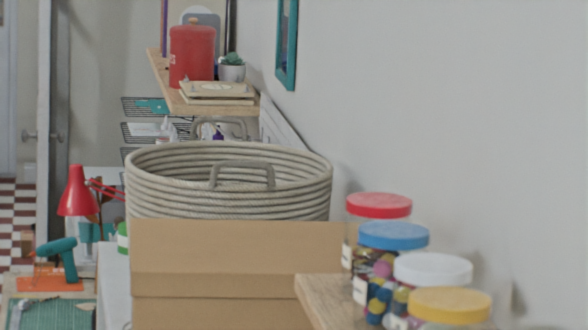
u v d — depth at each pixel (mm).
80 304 4679
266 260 2103
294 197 2399
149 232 2214
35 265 4998
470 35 1928
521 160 1720
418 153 2183
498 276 1801
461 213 1960
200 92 3560
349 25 2674
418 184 2182
